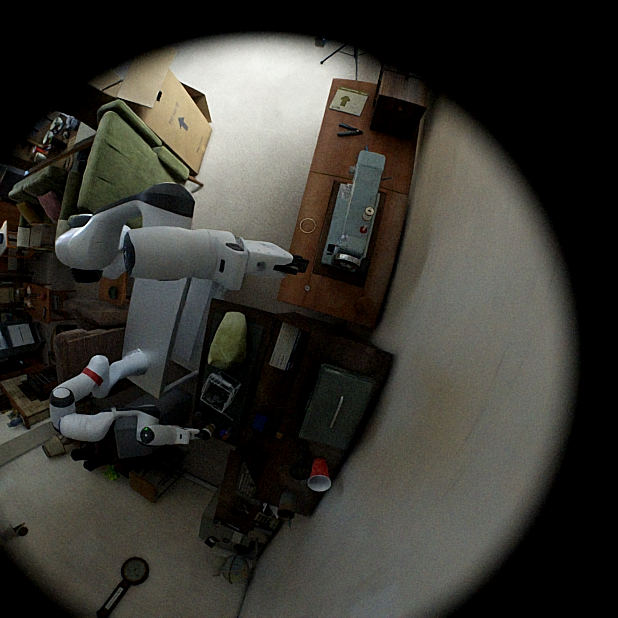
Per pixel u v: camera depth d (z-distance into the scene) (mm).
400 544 253
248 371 1015
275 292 1621
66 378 1158
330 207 735
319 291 836
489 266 238
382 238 711
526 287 163
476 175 253
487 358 224
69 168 1550
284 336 923
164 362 1224
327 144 657
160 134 982
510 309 190
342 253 575
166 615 928
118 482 1958
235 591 1247
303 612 390
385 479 400
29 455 1692
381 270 745
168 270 283
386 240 708
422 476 288
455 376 292
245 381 1032
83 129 918
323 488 618
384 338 708
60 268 2310
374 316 797
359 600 251
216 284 1546
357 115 574
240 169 1428
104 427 687
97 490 1753
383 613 186
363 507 434
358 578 296
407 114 435
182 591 1145
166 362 1233
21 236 1658
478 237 266
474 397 234
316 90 1055
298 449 719
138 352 1257
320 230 772
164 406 1755
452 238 356
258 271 357
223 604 1120
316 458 707
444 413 294
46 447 1714
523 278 168
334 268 797
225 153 1415
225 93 1229
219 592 1212
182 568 1336
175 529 1684
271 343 951
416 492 284
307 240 797
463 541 151
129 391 2360
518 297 177
